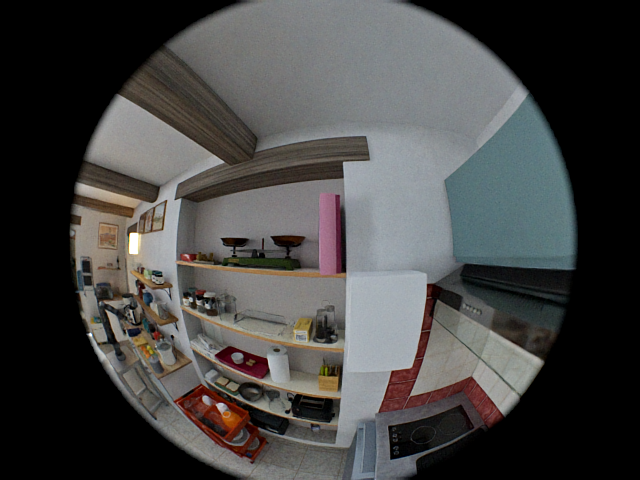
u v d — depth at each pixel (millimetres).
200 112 326
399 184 602
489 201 282
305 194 863
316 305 808
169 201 911
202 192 854
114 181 382
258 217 908
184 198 890
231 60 219
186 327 801
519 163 123
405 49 185
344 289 789
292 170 728
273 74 349
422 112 497
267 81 379
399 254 585
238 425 375
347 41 205
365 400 537
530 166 87
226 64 229
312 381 697
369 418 509
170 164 741
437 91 334
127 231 1339
